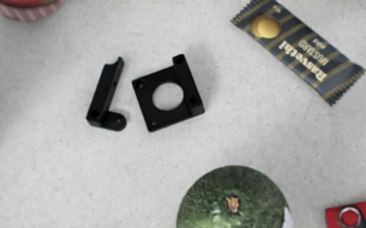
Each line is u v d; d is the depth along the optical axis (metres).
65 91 0.527
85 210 0.494
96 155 0.507
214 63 0.521
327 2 0.528
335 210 0.465
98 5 0.549
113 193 0.496
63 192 0.500
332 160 0.486
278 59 0.511
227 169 0.419
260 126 0.500
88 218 0.492
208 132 0.503
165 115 0.506
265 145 0.495
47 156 0.511
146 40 0.534
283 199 0.427
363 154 0.485
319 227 0.472
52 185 0.503
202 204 0.396
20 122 0.523
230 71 0.517
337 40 0.516
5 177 0.509
